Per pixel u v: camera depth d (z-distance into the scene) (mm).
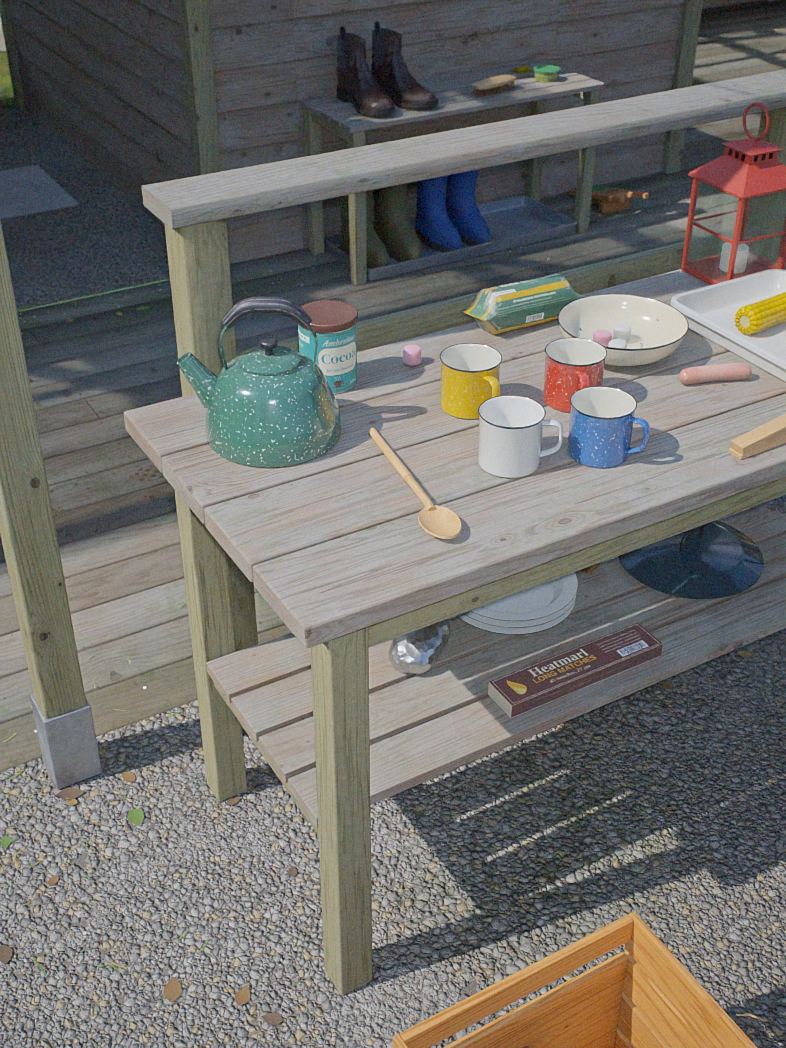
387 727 1903
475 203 4316
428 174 2100
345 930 1814
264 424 1686
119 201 4675
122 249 4294
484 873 2082
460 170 2129
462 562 1534
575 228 4426
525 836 2148
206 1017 1862
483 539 1574
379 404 1861
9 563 2014
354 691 1580
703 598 2150
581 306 2044
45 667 2096
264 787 2240
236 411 1693
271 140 4039
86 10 4549
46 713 2144
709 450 1753
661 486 1676
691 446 1762
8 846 2130
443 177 4200
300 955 1950
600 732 2357
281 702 1948
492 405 1713
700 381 1905
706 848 2128
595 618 2121
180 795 2225
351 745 1627
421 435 1787
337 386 1879
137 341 3715
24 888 2057
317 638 1446
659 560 2205
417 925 1997
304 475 1701
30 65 5372
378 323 2256
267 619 2633
